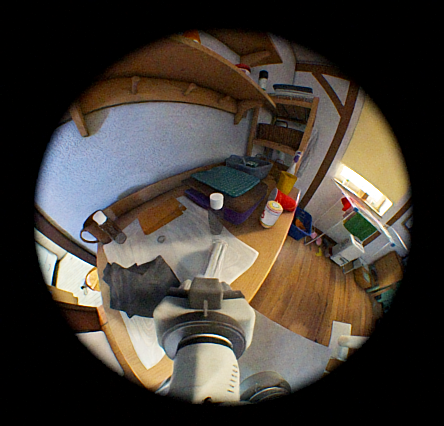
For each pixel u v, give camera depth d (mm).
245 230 283
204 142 427
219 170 409
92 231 138
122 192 267
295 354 103
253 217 323
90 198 169
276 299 737
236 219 265
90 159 123
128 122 156
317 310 562
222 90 244
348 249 728
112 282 119
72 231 128
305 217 1443
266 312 653
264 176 579
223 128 445
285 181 370
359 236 552
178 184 430
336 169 782
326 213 1153
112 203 249
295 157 419
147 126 210
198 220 297
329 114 472
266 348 142
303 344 123
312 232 1401
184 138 343
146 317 99
